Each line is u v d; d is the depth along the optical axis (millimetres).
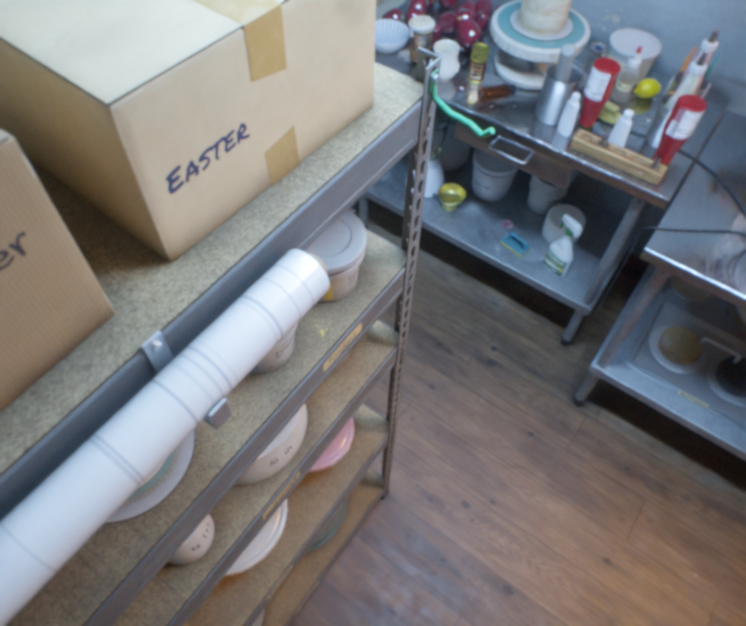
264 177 655
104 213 634
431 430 2276
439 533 2058
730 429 1984
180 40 502
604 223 2512
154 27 512
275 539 1350
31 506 481
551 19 1839
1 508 495
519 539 2054
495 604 1935
